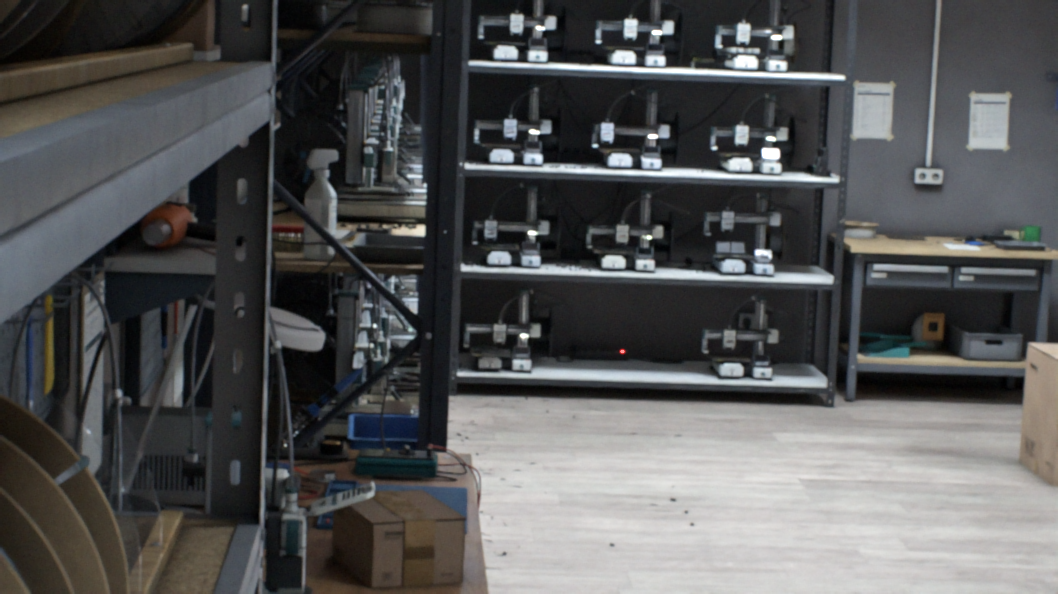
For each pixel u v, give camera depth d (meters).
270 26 1.523
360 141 6.181
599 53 10.726
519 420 9.627
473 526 3.718
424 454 4.124
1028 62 10.843
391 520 3.301
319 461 4.197
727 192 10.848
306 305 6.281
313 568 3.398
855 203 10.889
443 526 3.326
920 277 10.383
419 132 8.992
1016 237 10.839
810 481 8.592
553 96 10.742
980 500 8.373
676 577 7.025
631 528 7.674
